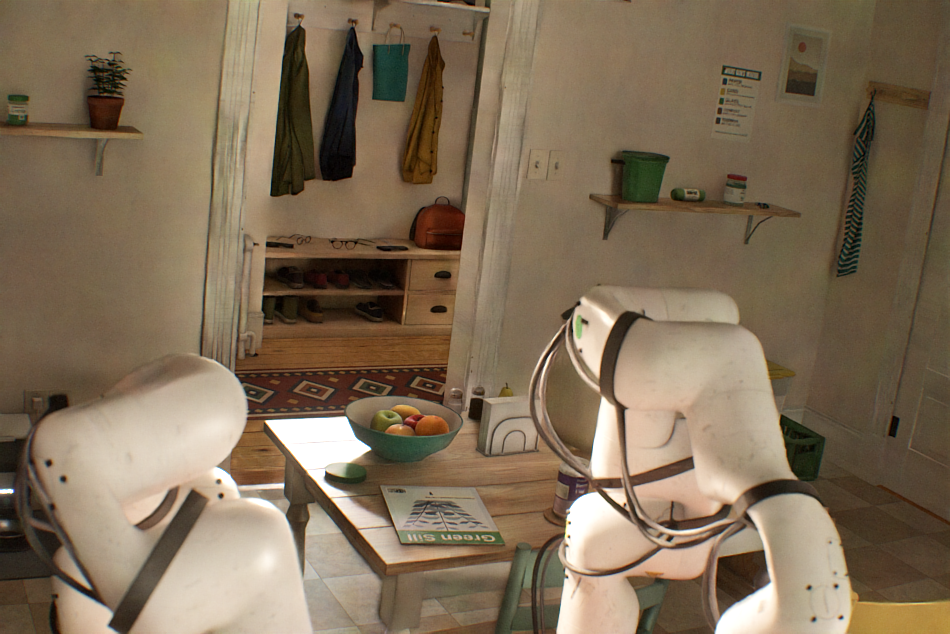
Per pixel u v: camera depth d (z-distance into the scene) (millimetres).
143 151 3698
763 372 1085
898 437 4863
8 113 3370
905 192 4820
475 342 4437
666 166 4647
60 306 3705
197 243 3865
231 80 3751
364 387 5461
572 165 4447
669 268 4790
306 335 6135
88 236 3688
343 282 6199
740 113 4743
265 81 5512
